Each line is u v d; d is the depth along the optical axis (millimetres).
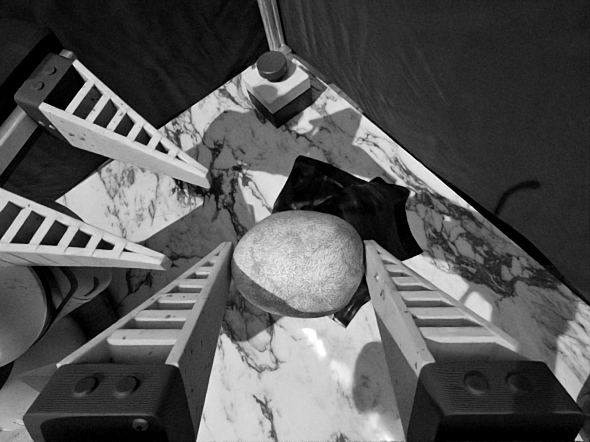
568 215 326
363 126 493
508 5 243
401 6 320
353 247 125
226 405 380
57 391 71
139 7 415
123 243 130
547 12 228
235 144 516
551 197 329
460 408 66
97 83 147
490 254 398
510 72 276
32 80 143
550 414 65
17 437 386
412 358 82
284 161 491
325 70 526
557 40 234
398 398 94
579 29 220
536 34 242
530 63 259
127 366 76
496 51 273
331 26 441
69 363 78
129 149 144
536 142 301
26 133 152
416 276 112
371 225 395
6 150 146
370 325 388
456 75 318
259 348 398
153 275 455
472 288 386
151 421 67
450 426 67
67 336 391
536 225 371
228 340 407
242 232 458
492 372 73
